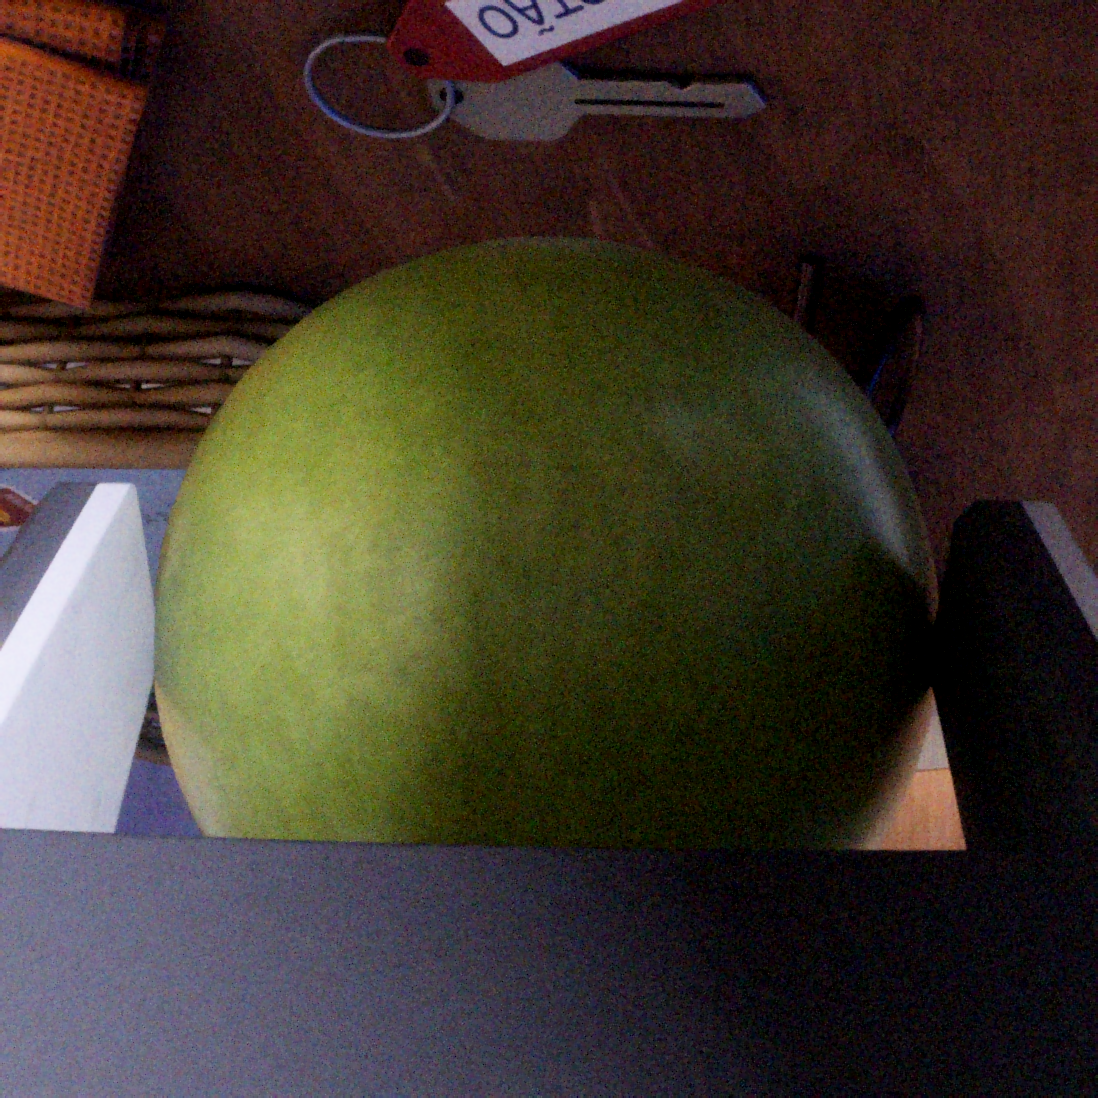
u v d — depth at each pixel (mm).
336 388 136
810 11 237
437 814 125
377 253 320
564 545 125
